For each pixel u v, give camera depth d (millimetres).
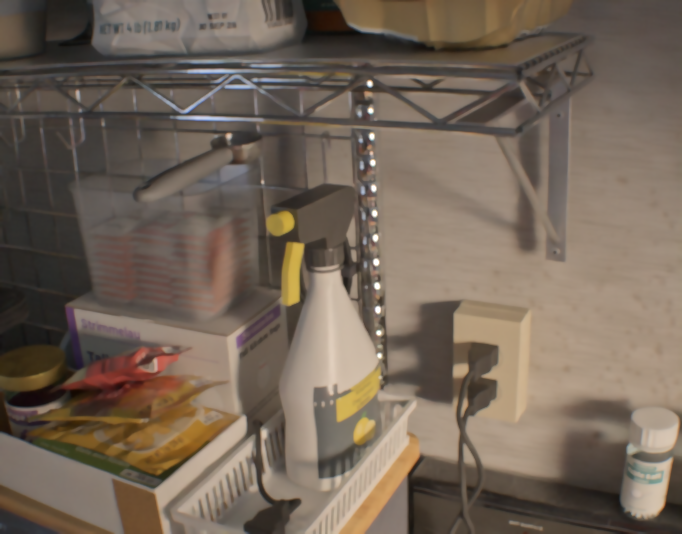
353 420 725
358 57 498
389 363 937
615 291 789
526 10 548
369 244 801
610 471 856
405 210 863
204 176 749
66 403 762
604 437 846
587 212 776
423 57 486
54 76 602
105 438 692
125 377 739
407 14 501
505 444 904
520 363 827
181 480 667
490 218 823
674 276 756
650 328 784
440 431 937
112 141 1010
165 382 732
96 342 825
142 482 660
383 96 830
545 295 824
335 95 505
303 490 739
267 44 554
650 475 757
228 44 545
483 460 925
